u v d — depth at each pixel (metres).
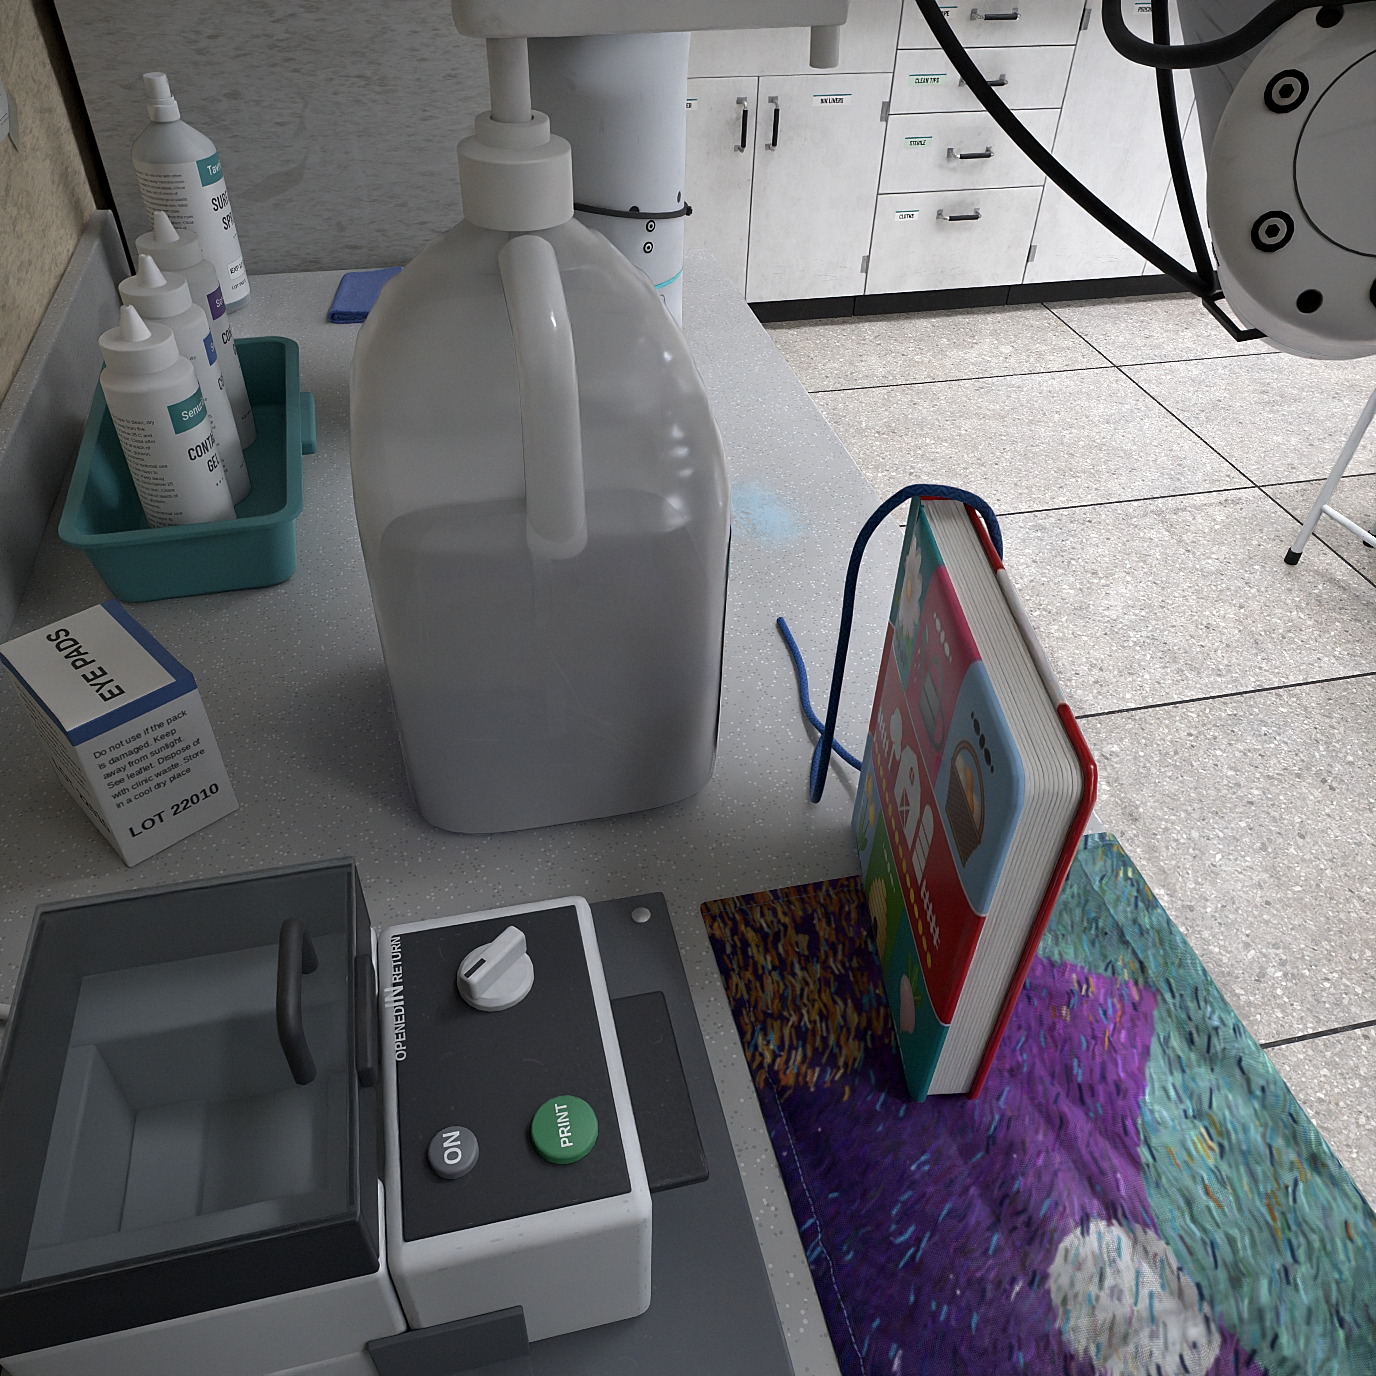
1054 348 3.217
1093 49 2.944
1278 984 1.597
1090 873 0.575
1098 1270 0.427
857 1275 0.424
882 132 2.956
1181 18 0.435
